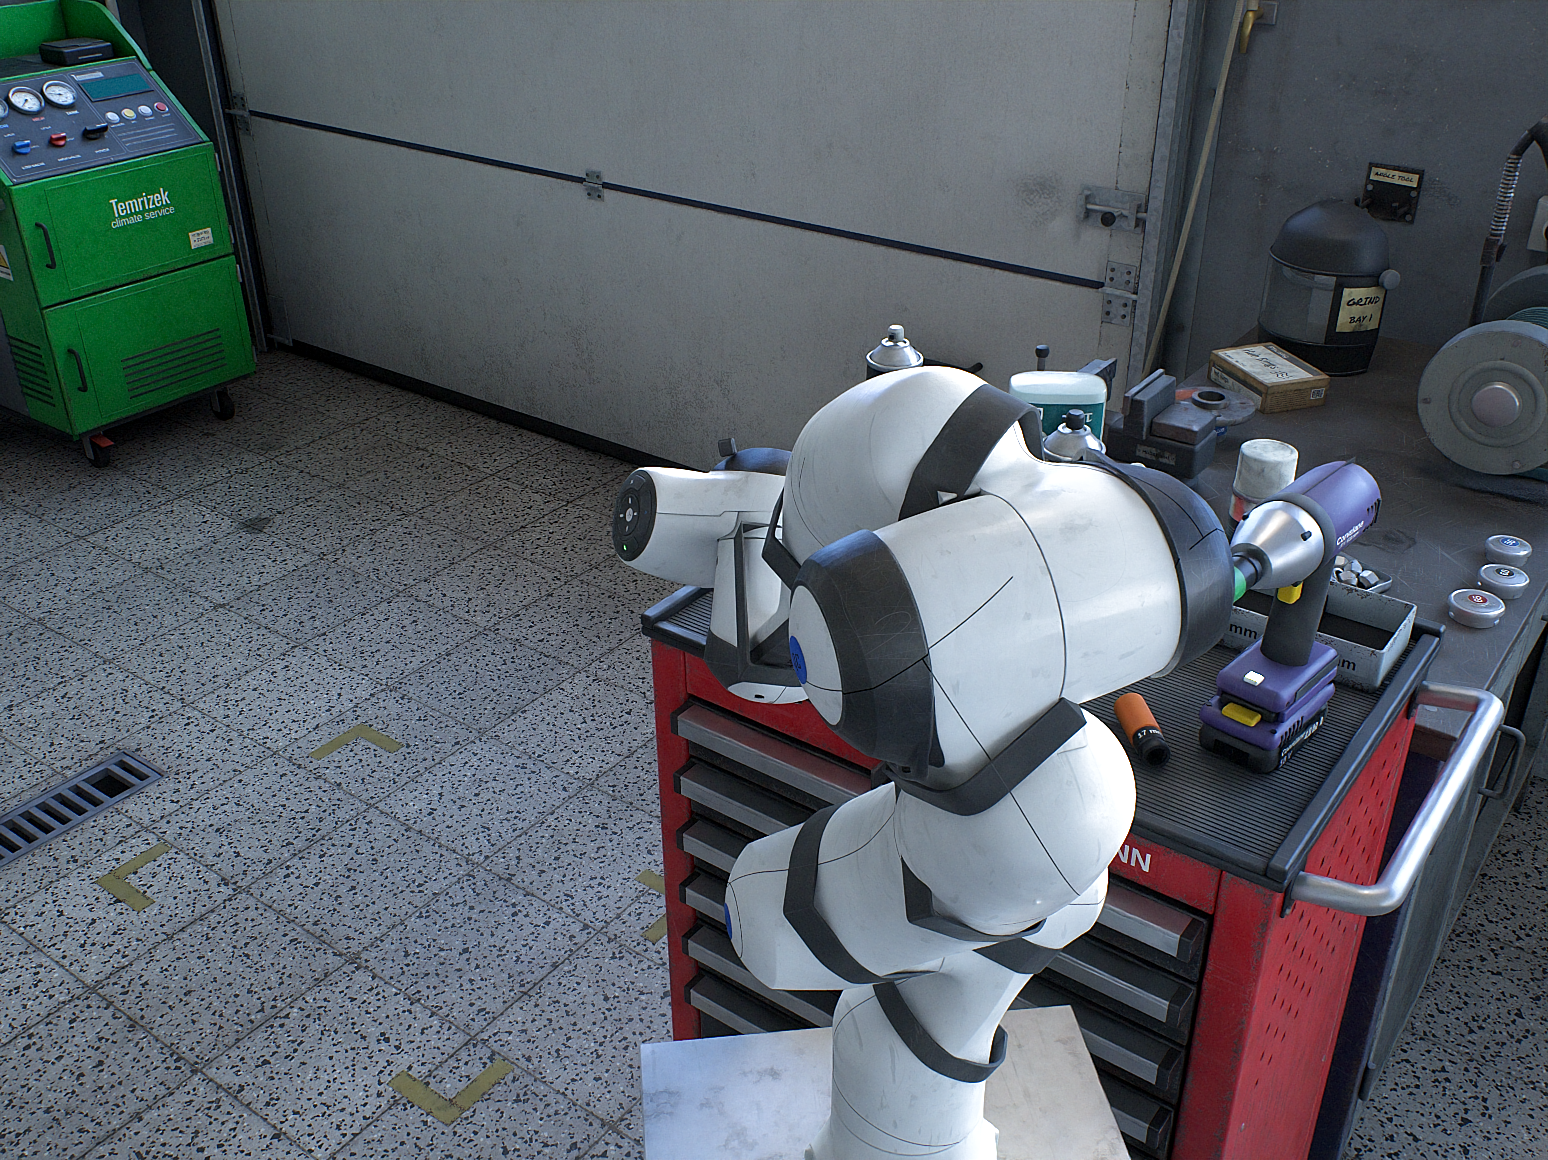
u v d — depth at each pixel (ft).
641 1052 4.254
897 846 2.658
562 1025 7.947
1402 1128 7.334
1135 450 7.080
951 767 2.336
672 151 12.162
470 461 14.133
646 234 12.700
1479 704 4.933
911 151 10.825
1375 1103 7.467
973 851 2.380
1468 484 7.179
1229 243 9.889
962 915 2.583
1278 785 4.455
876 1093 3.321
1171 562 2.262
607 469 13.959
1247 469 5.630
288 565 12.382
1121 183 9.958
